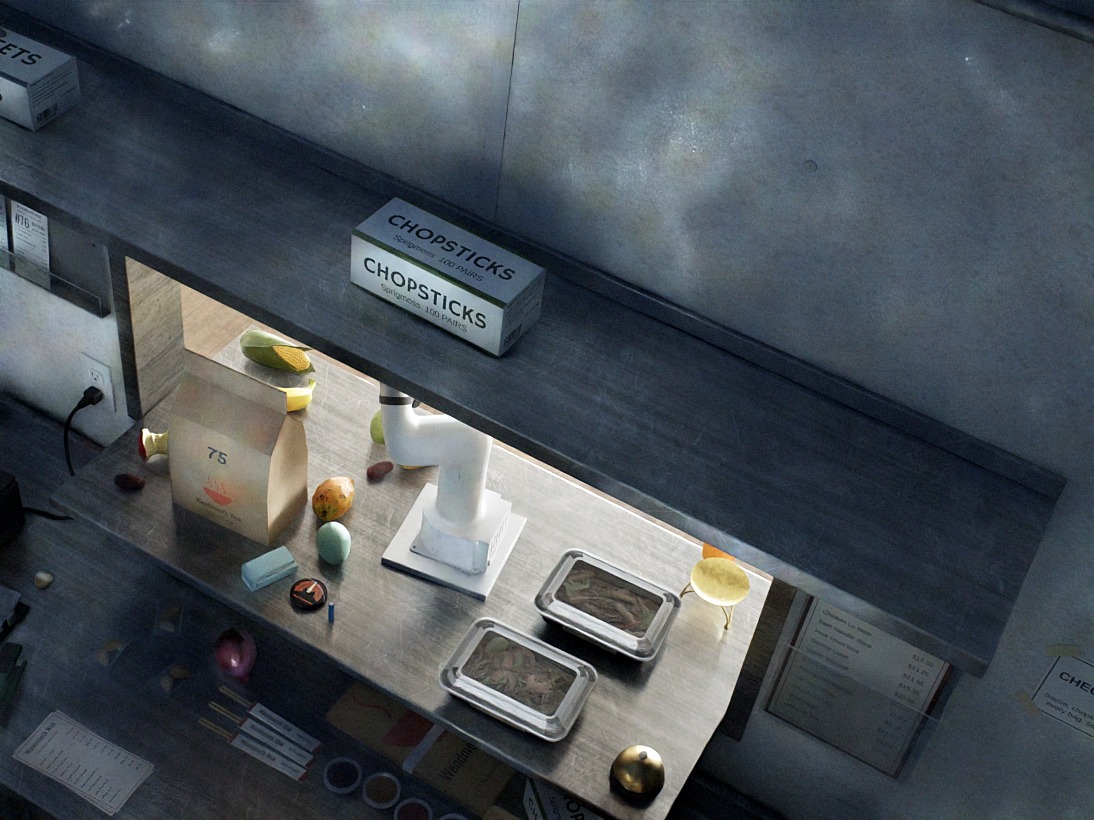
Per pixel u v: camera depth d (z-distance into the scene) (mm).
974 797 2122
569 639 2396
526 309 1792
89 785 2333
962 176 1555
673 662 2389
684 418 1748
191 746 2410
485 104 1824
